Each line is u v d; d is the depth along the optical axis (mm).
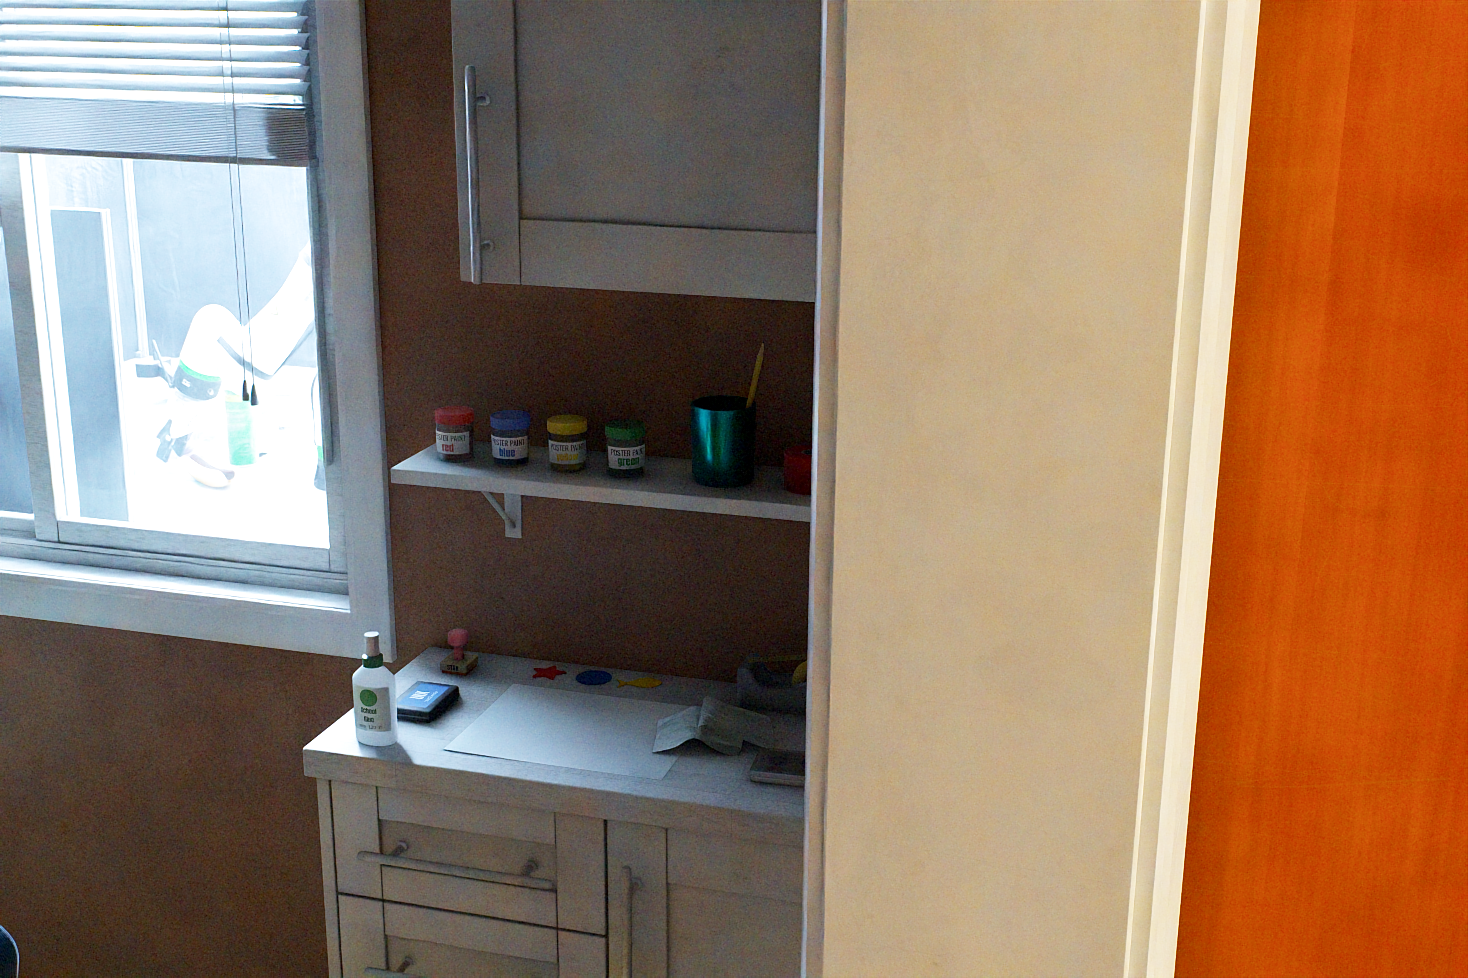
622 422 2219
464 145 2064
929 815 685
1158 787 661
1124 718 652
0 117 2453
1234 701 748
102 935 2801
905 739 679
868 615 670
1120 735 655
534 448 2342
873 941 707
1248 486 722
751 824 1995
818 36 1922
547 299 2294
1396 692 728
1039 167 607
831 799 695
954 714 671
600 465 2264
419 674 2367
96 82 2407
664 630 2376
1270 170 687
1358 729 737
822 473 665
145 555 2646
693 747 2151
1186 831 718
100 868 2765
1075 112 599
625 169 2024
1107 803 663
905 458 649
